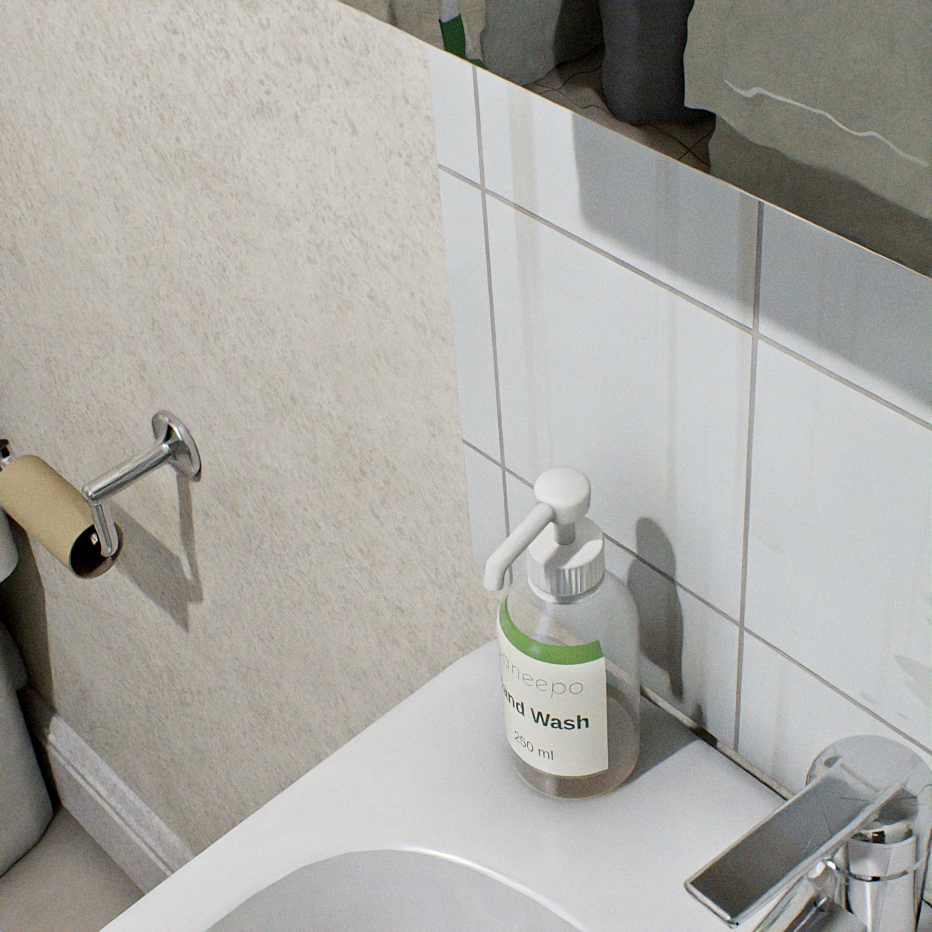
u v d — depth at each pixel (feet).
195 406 3.595
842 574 2.184
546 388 2.502
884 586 2.132
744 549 2.319
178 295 3.393
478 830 2.511
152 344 3.613
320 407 3.148
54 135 3.484
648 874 2.432
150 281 3.465
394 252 2.690
